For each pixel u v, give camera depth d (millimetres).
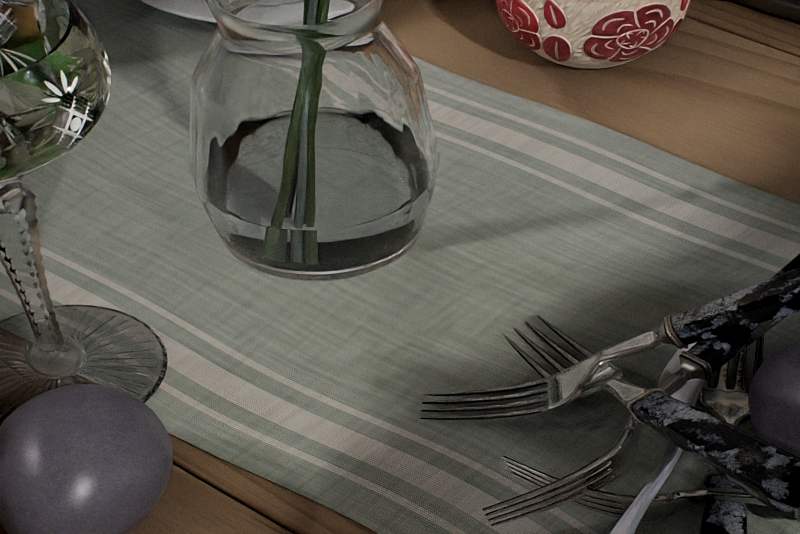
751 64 798
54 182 741
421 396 638
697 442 536
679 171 736
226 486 607
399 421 628
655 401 571
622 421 626
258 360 654
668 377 591
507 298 678
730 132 759
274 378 646
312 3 616
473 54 809
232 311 676
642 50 774
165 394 641
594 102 778
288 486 605
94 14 842
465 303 676
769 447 517
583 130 760
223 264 697
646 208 718
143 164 749
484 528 588
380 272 691
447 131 762
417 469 610
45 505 547
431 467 610
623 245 701
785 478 499
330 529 591
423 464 611
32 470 551
